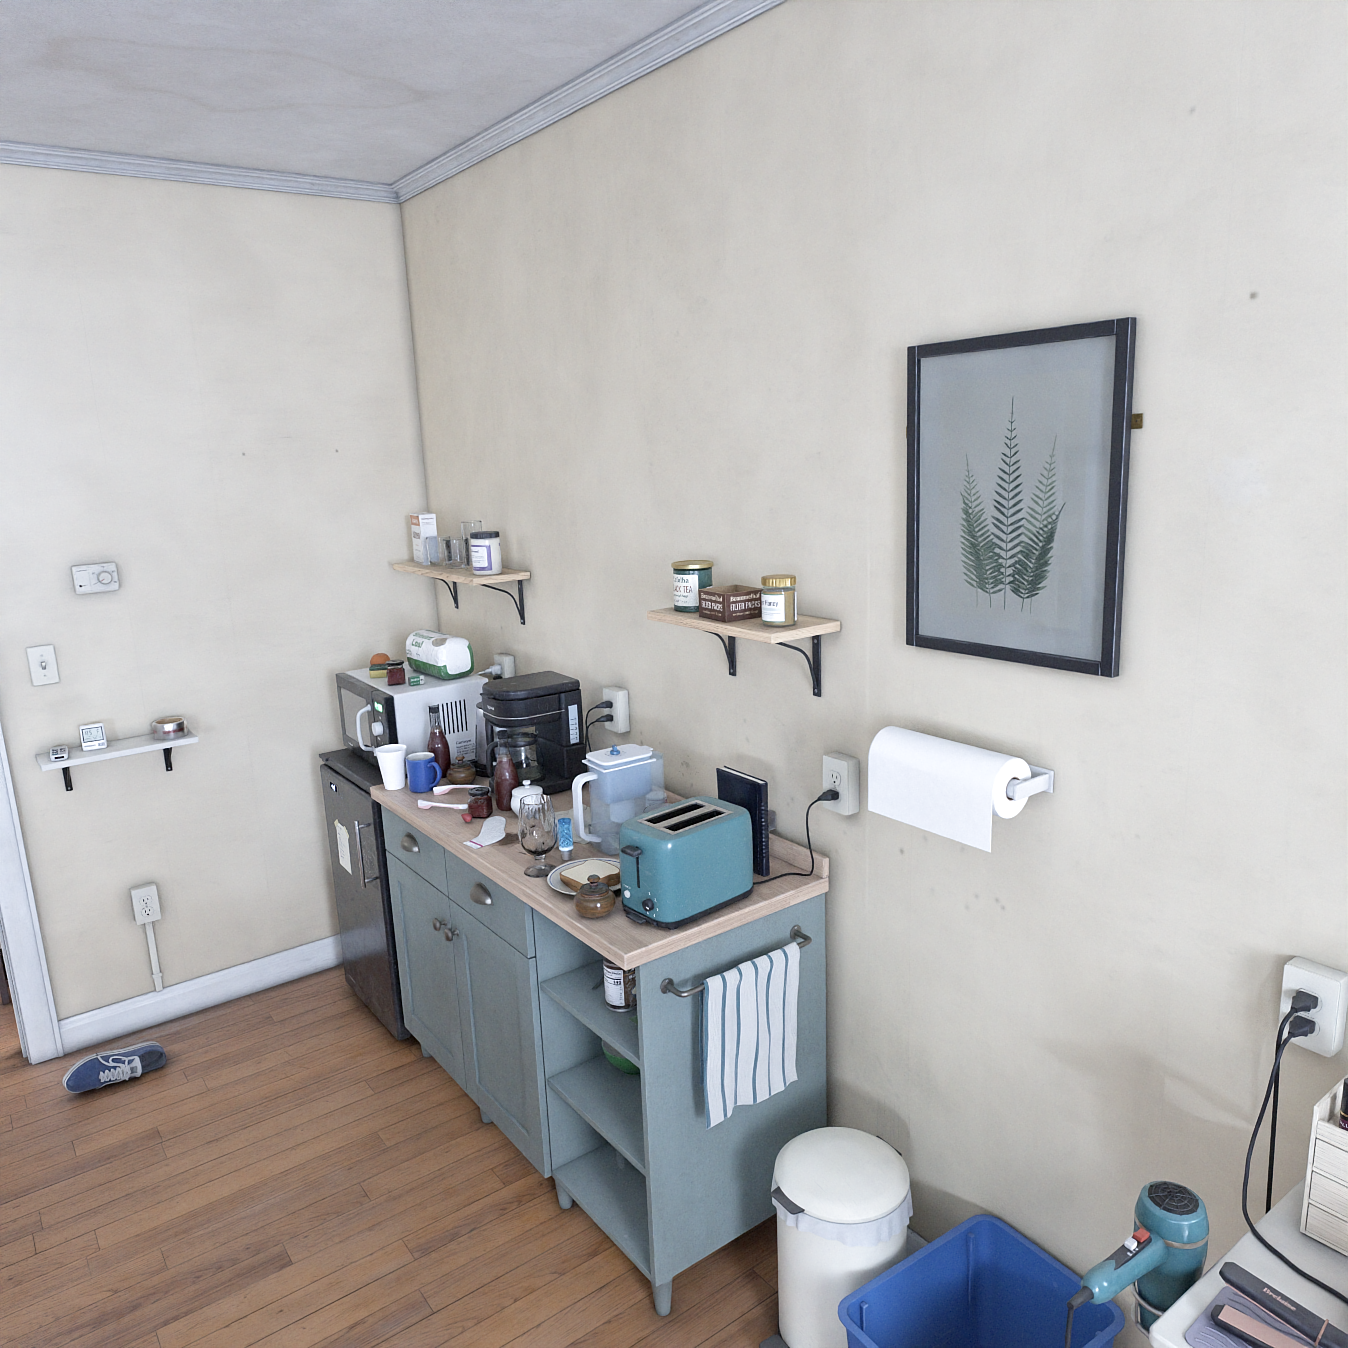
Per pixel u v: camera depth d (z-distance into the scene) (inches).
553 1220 96.71
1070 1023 71.63
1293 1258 51.76
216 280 124.27
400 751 113.58
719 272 87.98
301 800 140.36
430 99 101.26
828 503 82.11
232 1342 84.80
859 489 79.22
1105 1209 71.81
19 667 118.45
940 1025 81.58
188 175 120.38
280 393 130.59
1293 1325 45.12
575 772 111.77
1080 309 62.53
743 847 82.48
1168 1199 52.17
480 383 125.91
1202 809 61.49
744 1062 82.20
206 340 124.65
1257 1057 61.28
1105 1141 70.90
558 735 110.90
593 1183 94.66
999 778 67.37
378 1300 88.40
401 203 135.28
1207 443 57.80
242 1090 118.46
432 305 132.96
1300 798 56.90
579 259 104.52
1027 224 64.43
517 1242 94.22
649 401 98.96
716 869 80.70
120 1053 121.59
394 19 82.12
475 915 99.52
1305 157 51.69
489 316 121.36
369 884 123.63
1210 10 54.07
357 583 140.28
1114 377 60.64
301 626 136.71
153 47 85.75
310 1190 101.94
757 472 88.25
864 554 79.89
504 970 96.84
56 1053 126.44
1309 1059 58.84
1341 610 53.72
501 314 119.01
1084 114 60.38
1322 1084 58.48
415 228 133.26
